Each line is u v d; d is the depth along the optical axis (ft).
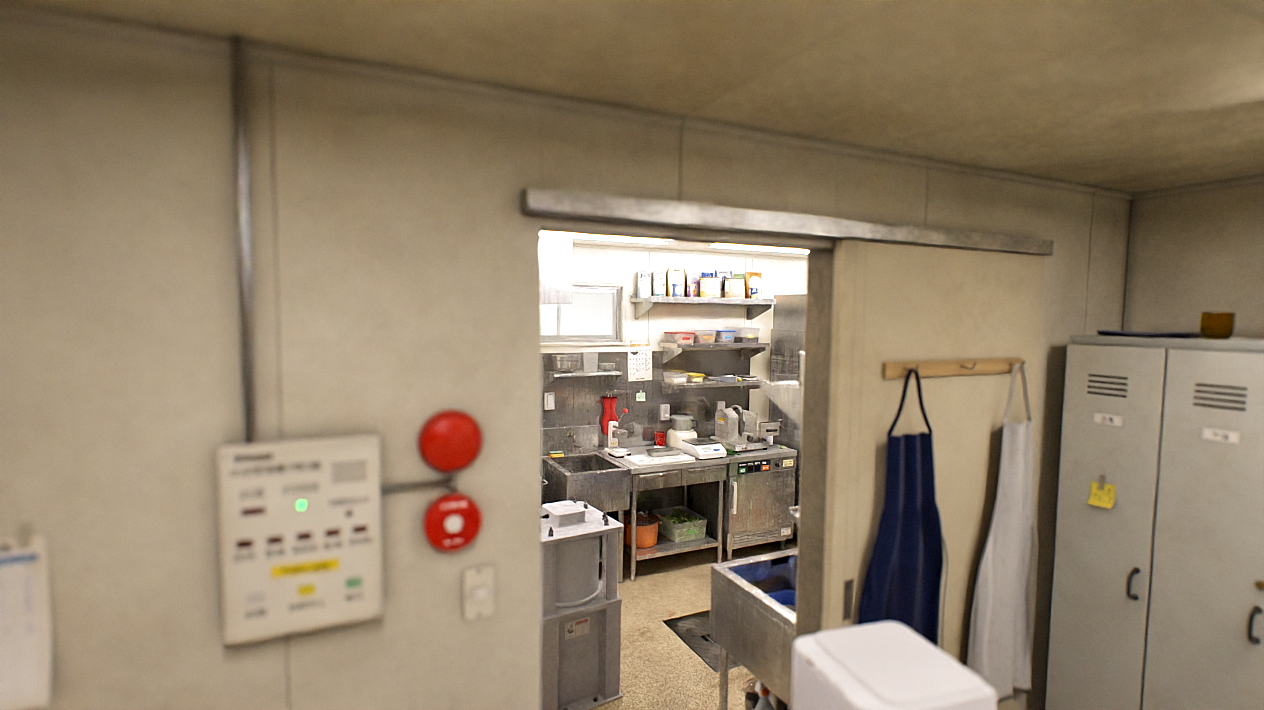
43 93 3.477
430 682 4.637
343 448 4.088
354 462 4.122
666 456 14.704
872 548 6.344
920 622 6.619
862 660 4.612
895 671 4.474
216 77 3.816
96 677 3.761
